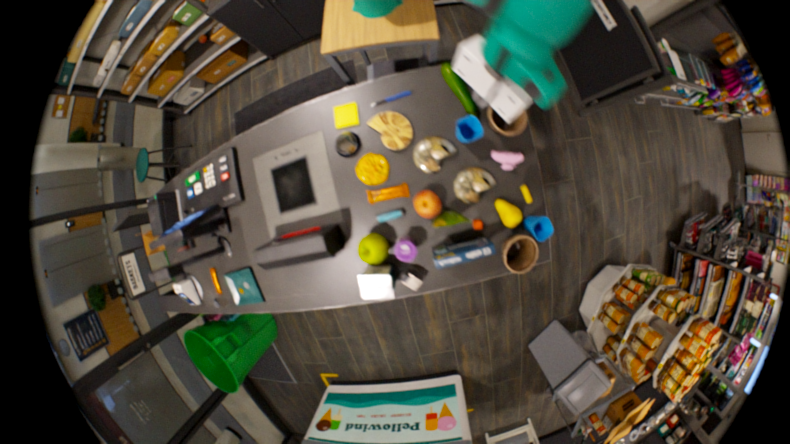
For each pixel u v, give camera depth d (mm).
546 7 134
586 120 1483
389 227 754
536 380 1858
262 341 1603
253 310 842
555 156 1551
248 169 751
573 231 1624
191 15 611
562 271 1677
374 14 616
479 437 2041
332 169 736
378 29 645
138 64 603
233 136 1652
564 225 1622
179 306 899
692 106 1137
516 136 690
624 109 1423
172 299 899
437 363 1854
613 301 1341
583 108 1469
